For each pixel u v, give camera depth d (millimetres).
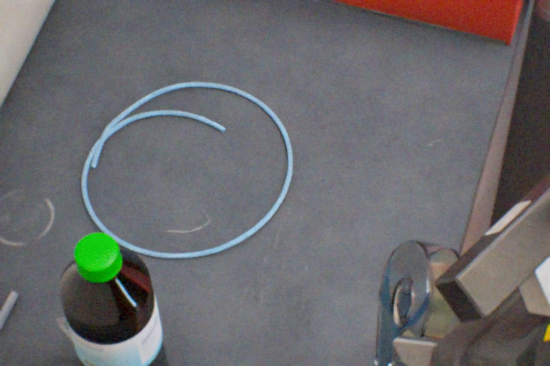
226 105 1250
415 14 1283
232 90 1254
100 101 1256
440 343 897
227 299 1144
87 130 1239
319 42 1285
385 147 1220
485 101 1244
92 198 1201
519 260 817
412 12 1282
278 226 1180
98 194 1203
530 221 825
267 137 1230
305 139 1227
